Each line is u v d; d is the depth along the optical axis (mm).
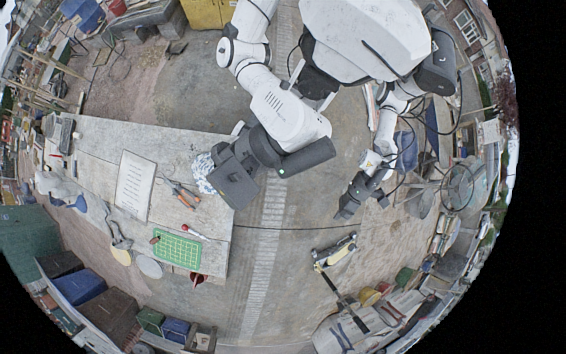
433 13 1305
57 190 461
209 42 1657
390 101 393
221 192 202
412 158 1036
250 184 217
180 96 1537
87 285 655
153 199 586
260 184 1385
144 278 1138
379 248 1184
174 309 1042
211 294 1139
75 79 1658
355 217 1298
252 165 246
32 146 1007
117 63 1650
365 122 1481
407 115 1494
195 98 1531
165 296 1094
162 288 1124
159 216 573
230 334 940
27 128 1001
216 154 332
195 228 567
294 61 1604
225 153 320
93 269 1061
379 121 427
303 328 938
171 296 1101
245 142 277
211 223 572
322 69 355
